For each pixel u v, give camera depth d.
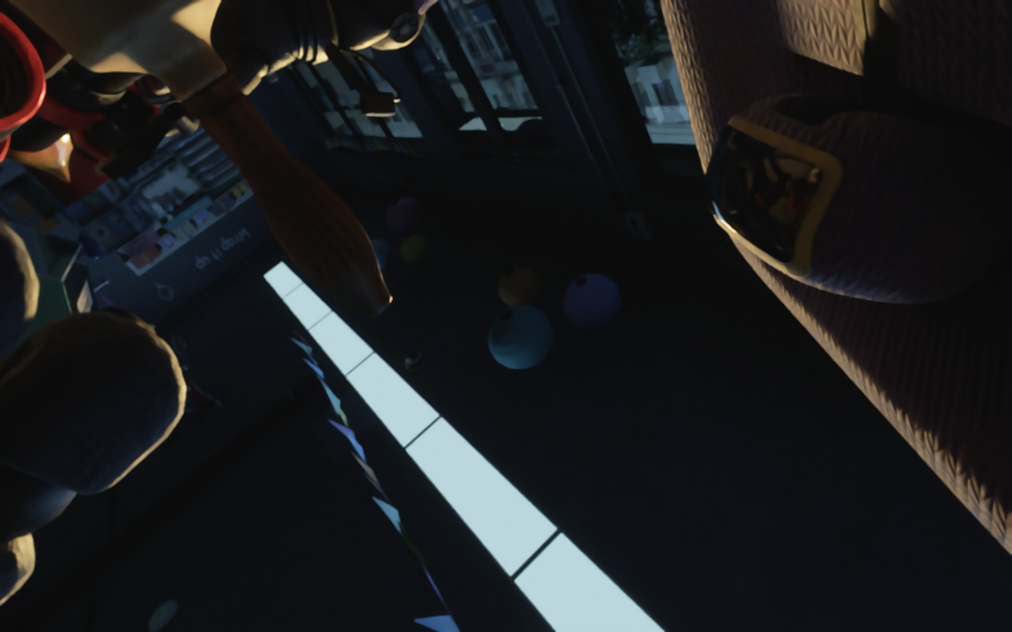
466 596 2.471
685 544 2.188
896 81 0.226
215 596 3.232
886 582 1.792
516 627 2.260
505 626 2.285
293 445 4.025
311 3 0.443
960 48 0.188
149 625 3.265
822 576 1.888
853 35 0.241
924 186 0.201
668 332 3.094
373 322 4.865
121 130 0.374
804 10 0.269
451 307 4.421
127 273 7.449
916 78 0.214
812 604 1.843
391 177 6.524
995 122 0.235
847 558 1.892
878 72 0.229
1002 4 0.157
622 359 3.108
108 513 4.577
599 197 3.391
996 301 0.269
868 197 0.204
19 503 0.061
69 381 0.059
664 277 3.429
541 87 3.091
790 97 0.248
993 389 0.240
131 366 0.063
